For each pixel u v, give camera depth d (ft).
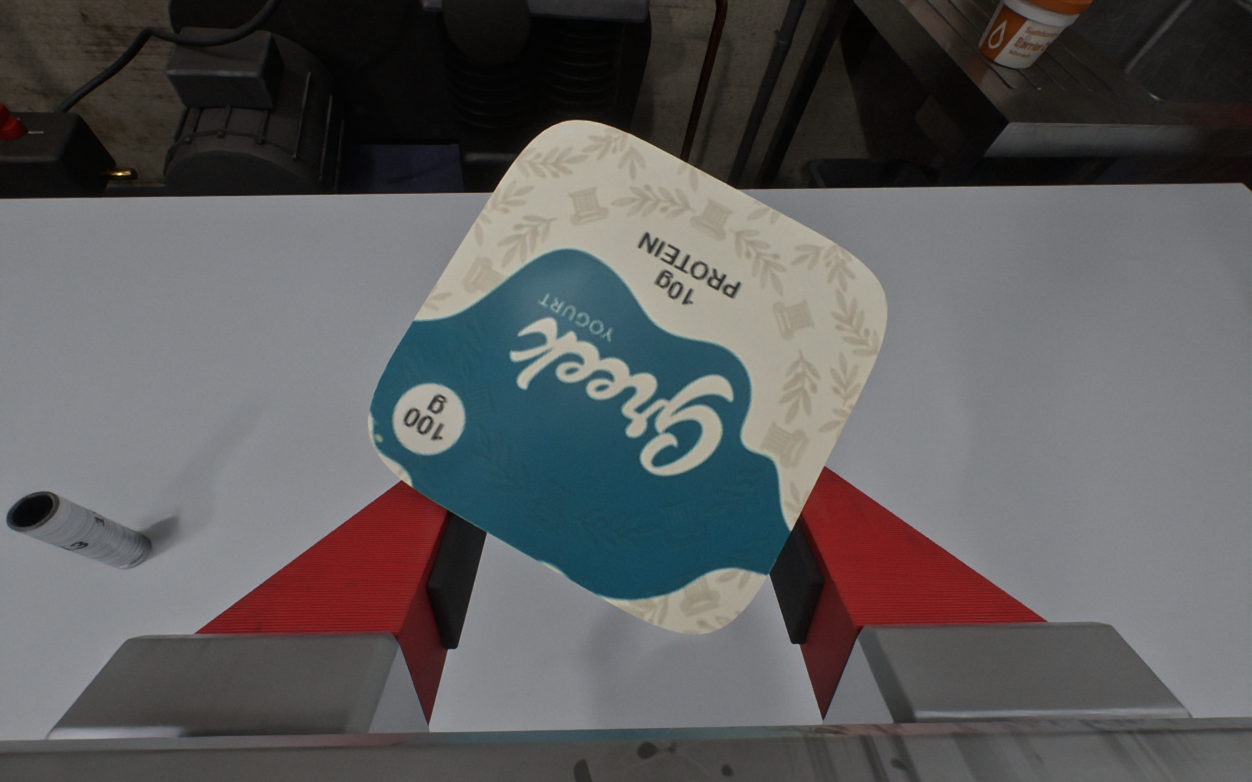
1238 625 1.251
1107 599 1.241
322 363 1.289
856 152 4.254
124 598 0.984
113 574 1.001
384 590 0.213
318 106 2.424
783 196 1.869
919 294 1.699
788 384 0.259
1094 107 2.153
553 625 1.056
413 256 1.503
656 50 3.289
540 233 0.266
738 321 0.262
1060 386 1.572
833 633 0.220
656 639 1.067
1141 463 1.463
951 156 3.313
